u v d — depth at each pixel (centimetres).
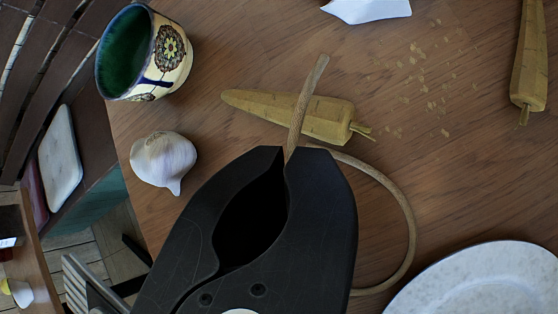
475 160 19.4
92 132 85.2
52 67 72.1
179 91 29.9
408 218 21.0
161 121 31.1
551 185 16.5
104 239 154.2
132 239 142.0
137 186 33.0
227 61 27.5
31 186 107.0
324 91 23.9
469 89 19.3
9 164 100.2
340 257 9.0
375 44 22.1
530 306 16.4
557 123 16.1
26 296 56.0
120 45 27.7
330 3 20.0
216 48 28.0
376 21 21.9
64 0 54.4
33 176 104.6
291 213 10.6
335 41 23.4
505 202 18.3
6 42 52.3
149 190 32.2
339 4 19.9
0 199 107.3
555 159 16.3
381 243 22.4
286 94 23.0
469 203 19.6
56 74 75.6
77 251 143.1
